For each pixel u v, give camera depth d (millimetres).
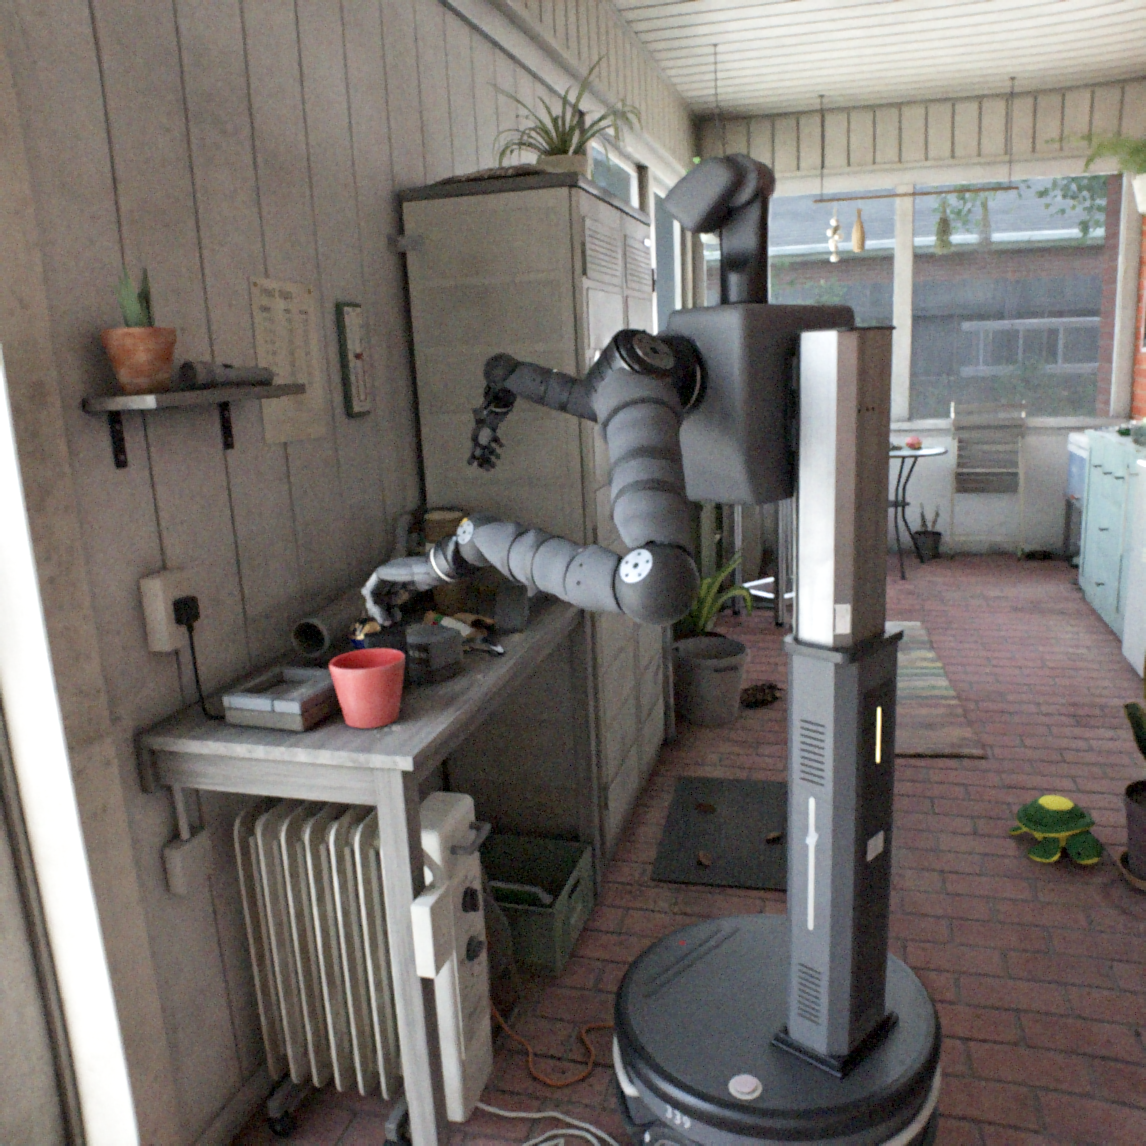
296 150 1826
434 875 1392
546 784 2446
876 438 1285
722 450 1280
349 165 2019
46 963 1371
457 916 1532
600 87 3662
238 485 1676
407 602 1967
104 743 1349
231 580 1662
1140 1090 1692
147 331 1306
